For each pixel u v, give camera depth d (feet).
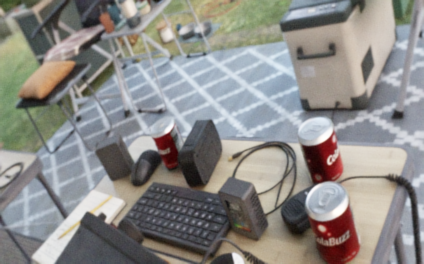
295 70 7.306
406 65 6.037
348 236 2.157
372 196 2.479
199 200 3.050
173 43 13.061
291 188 2.781
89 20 11.630
